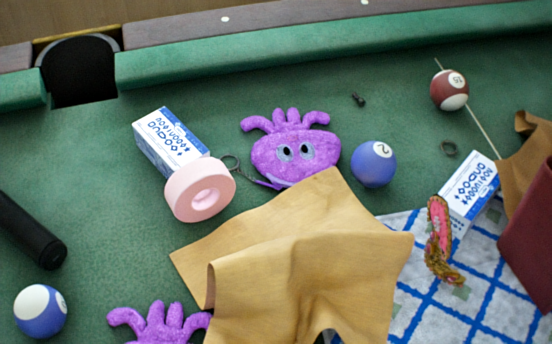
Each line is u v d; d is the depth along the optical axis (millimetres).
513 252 522
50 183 636
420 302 519
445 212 468
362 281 527
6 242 586
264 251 474
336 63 750
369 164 581
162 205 611
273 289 467
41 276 558
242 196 615
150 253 573
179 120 692
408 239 518
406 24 734
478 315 505
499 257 544
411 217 582
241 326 505
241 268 458
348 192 604
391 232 517
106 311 532
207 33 728
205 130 679
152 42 721
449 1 766
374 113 687
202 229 589
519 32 762
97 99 832
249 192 618
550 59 749
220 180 560
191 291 540
